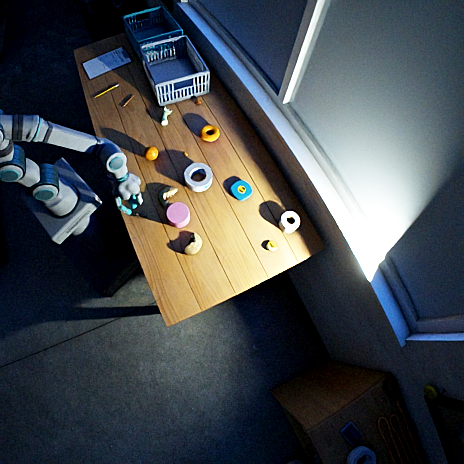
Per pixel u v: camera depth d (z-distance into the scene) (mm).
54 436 1478
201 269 1161
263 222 1248
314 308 1682
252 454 1559
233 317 1871
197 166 1264
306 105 2552
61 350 1696
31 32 2845
